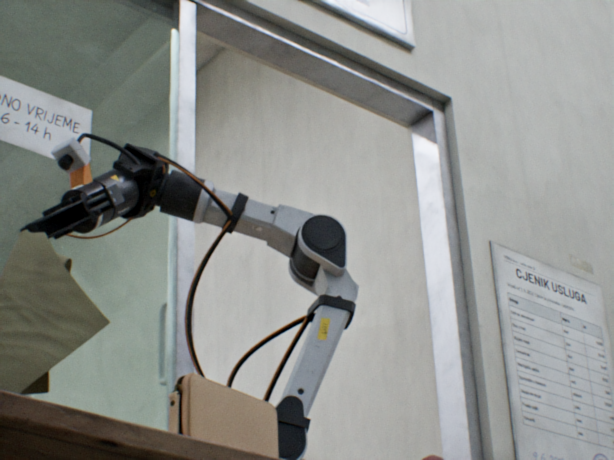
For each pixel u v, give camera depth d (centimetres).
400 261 314.8
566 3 277.4
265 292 357.6
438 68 234.2
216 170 398.7
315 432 321.6
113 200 153.2
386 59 225.1
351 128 347.7
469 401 203.6
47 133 173.6
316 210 349.6
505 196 230.5
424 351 298.2
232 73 408.7
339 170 346.5
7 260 148.5
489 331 211.1
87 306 141.7
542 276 226.6
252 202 168.2
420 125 232.9
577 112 259.9
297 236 169.2
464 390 204.0
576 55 270.1
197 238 395.9
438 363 210.6
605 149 260.9
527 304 220.2
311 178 356.0
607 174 257.2
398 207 321.6
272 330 349.6
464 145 229.0
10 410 100.7
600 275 239.7
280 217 167.2
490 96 241.4
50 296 143.1
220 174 396.1
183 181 167.2
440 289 215.6
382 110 230.4
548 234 234.2
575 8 279.1
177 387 121.3
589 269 238.1
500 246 222.3
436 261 218.5
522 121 244.9
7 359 139.0
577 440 213.2
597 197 250.9
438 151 226.8
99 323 140.4
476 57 244.1
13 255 148.3
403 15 232.1
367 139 340.4
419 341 300.6
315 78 221.4
